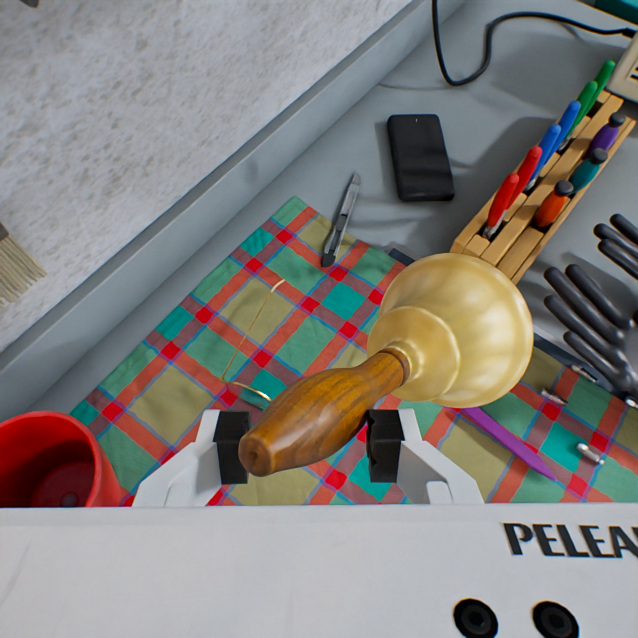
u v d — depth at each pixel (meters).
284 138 0.601
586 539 0.112
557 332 0.546
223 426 0.157
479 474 0.473
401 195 0.616
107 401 0.497
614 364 0.449
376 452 0.155
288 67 0.558
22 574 0.104
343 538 0.112
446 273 0.252
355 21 0.616
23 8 0.306
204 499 0.153
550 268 0.486
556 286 0.481
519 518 0.117
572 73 0.746
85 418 0.489
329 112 0.655
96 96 0.381
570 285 0.479
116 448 0.476
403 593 0.102
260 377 0.513
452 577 0.105
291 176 0.639
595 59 0.762
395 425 0.159
